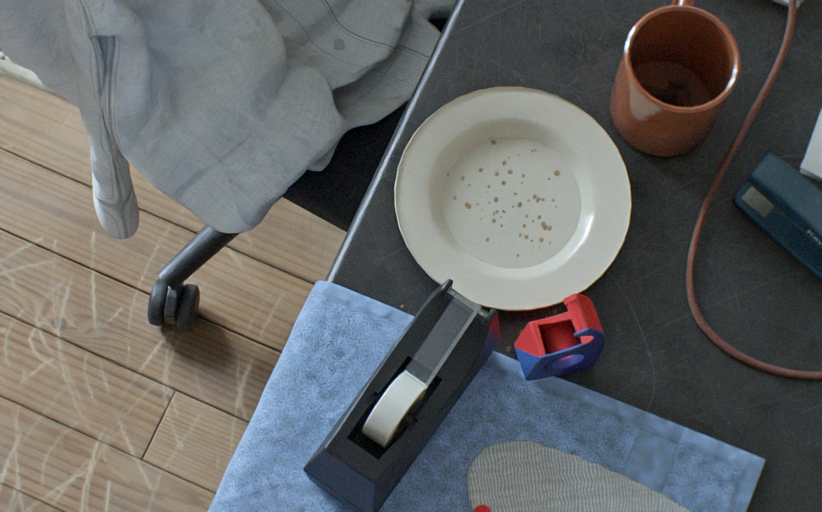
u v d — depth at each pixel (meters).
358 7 1.897
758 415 1.517
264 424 1.507
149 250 2.330
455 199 1.560
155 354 2.293
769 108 1.592
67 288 2.315
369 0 1.893
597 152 1.562
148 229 2.338
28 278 2.319
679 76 1.592
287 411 1.509
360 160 1.889
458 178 1.566
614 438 1.506
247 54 1.840
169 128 1.869
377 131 1.898
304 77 1.856
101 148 1.949
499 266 1.545
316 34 1.897
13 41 1.862
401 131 1.584
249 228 1.894
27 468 2.252
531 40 1.607
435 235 1.542
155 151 1.872
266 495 1.491
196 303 2.271
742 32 1.611
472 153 1.572
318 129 1.840
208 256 2.228
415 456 1.468
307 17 1.878
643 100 1.497
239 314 2.308
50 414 2.271
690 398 1.520
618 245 1.538
